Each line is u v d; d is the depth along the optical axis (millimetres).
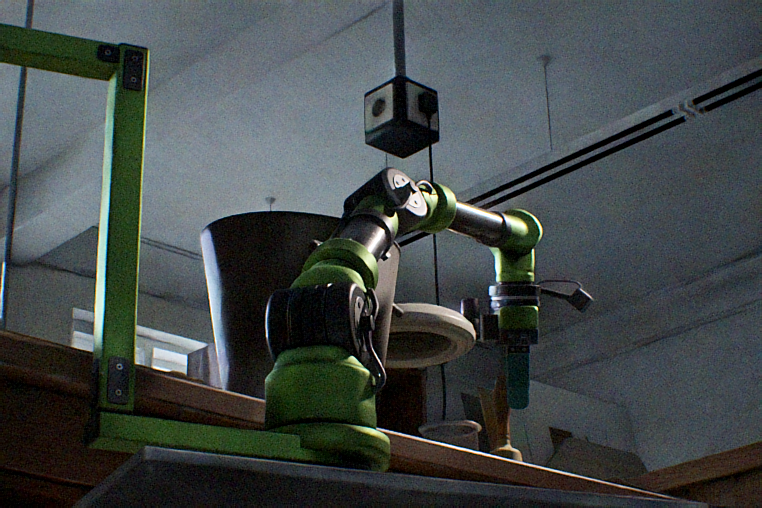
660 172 8280
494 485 1230
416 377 2627
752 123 7762
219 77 6908
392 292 1951
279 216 1867
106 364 1345
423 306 2161
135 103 1453
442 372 2832
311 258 1582
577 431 2994
